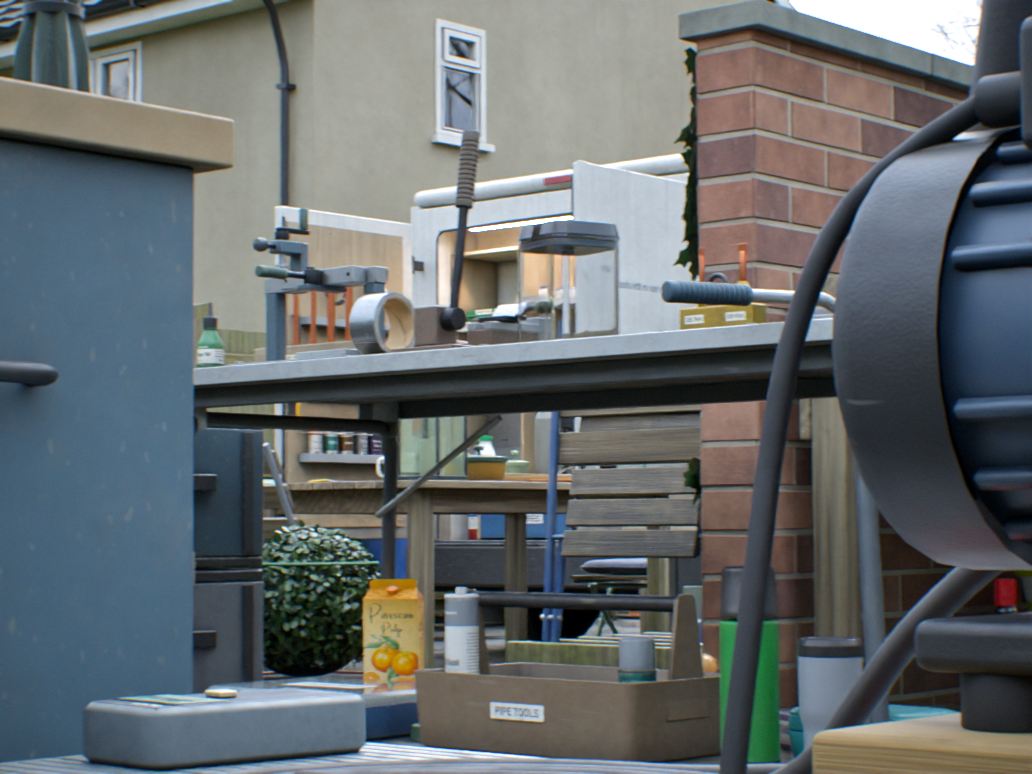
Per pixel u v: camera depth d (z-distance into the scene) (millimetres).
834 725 747
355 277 3231
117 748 1055
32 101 1181
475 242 11145
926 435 546
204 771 1040
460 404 3654
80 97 1206
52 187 1203
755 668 561
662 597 2962
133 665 1231
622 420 4137
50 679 1187
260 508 3858
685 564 4599
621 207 9067
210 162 1276
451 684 3074
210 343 3375
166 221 1263
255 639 3835
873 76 3954
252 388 3284
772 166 3690
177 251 1269
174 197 1269
